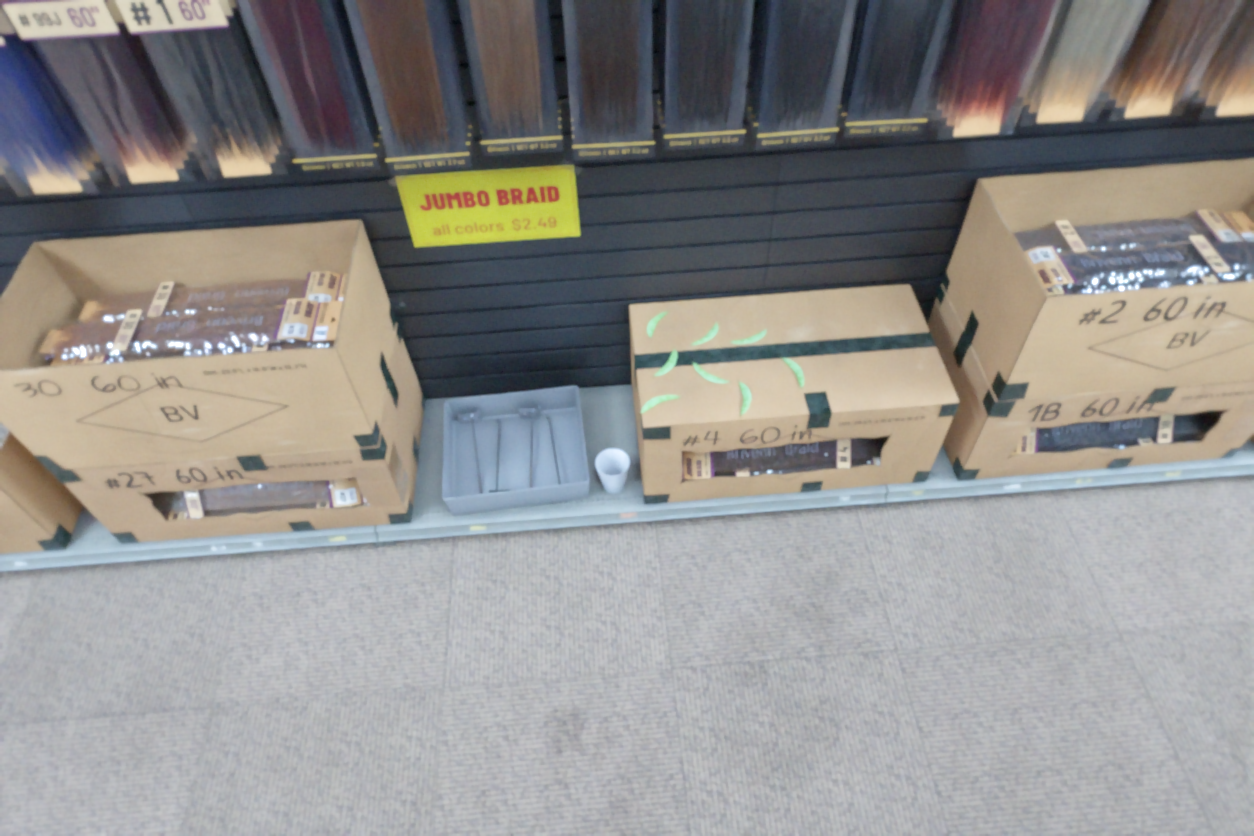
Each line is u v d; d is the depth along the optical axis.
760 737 1.752
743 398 1.810
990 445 1.916
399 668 1.868
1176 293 1.580
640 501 2.129
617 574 2.001
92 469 1.751
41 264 1.758
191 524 1.932
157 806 1.698
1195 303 1.604
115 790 1.719
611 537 2.065
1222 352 1.724
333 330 1.706
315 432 1.707
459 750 1.752
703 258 1.927
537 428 2.154
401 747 1.759
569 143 1.671
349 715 1.805
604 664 1.861
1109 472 2.027
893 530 2.056
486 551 2.049
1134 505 2.083
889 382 1.832
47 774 1.743
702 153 1.712
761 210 1.834
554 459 2.091
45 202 1.690
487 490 2.037
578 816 1.665
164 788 1.719
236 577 2.023
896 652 1.860
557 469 2.047
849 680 1.823
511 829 1.653
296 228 1.763
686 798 1.681
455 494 2.032
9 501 1.810
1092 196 1.855
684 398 1.818
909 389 1.818
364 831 1.659
